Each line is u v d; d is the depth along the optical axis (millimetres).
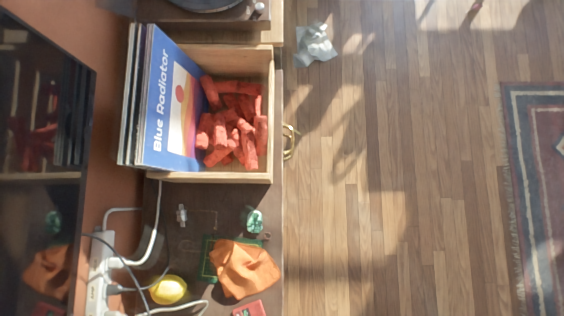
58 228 543
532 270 1485
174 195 967
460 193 1547
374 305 1464
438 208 1535
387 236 1513
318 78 1639
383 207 1535
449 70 1648
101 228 797
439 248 1505
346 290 1474
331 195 1543
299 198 1541
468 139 1590
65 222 561
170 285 864
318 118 1605
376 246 1506
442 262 1495
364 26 1686
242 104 955
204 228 952
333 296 1469
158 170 797
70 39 685
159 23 819
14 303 455
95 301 730
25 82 475
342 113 1610
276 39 878
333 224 1521
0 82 434
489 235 1516
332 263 1493
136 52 713
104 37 814
